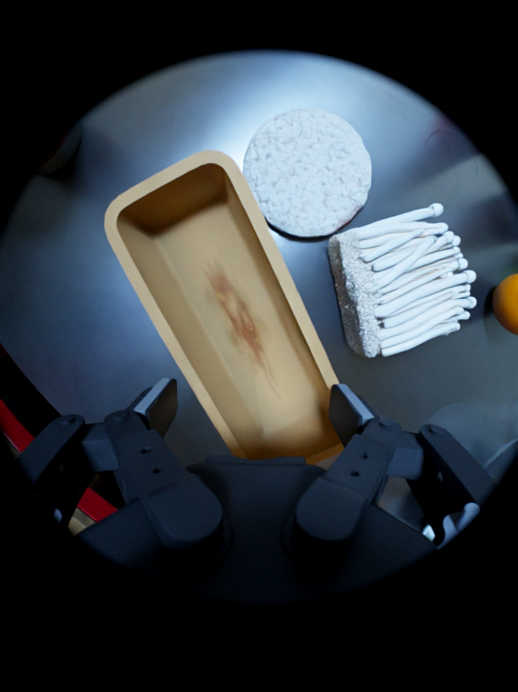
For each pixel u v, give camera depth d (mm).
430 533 235
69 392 192
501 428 220
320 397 193
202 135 158
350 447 71
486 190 171
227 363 188
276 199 159
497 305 171
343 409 117
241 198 131
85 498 253
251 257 171
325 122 150
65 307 178
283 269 140
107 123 151
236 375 191
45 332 181
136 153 158
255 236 140
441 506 67
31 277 171
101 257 172
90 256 171
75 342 184
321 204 161
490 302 191
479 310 192
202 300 178
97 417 198
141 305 180
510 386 209
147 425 96
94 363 188
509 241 180
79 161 156
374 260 152
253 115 156
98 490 1356
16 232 163
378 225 153
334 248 164
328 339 191
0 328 178
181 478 55
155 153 159
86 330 182
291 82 151
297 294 143
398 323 148
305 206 161
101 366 188
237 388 192
